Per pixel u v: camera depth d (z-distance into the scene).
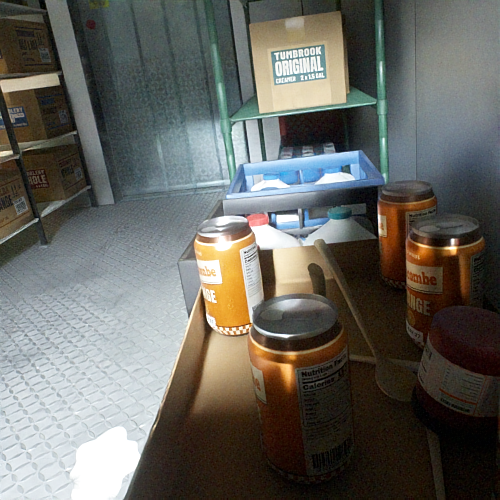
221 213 0.989
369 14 1.721
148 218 2.761
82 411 1.198
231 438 0.389
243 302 0.512
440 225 0.432
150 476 0.319
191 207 2.865
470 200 0.829
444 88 0.918
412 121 1.207
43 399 1.265
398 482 0.330
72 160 2.874
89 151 3.089
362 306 0.561
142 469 0.307
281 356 0.294
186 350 0.449
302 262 0.637
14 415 1.218
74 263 2.214
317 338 0.294
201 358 0.500
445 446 0.354
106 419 1.158
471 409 0.331
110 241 2.451
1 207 2.170
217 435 0.394
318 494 0.329
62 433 1.131
